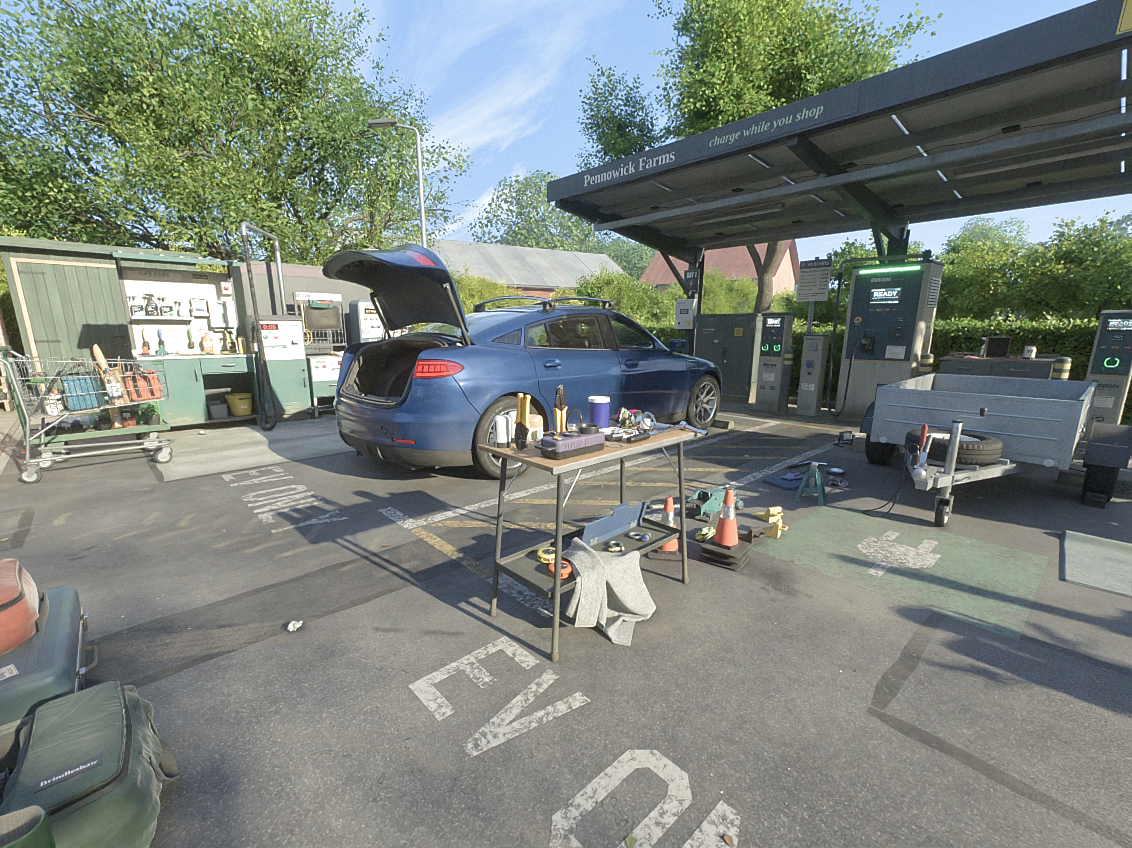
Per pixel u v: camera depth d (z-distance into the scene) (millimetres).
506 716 1618
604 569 2019
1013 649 1974
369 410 3789
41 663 1485
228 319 6322
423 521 3216
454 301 3722
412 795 1355
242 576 2527
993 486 3935
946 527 3140
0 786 1379
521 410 1890
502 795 1353
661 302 19596
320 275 7236
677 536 2391
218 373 5971
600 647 1961
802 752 1491
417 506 3486
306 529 3100
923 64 3570
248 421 6580
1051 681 1804
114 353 7222
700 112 16081
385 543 2896
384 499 3628
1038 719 1632
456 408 3656
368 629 2081
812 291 7164
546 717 1614
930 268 5744
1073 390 4145
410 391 3591
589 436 1858
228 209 11794
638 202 6568
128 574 2559
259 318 6136
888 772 1431
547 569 2081
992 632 2080
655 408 5308
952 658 1916
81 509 3459
